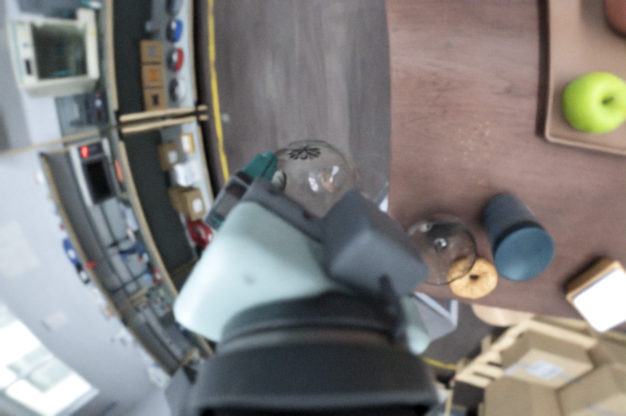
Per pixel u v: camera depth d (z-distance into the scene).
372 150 1.084
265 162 0.135
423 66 0.262
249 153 1.525
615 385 0.347
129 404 1.496
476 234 0.305
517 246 0.183
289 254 0.060
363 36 0.878
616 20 0.086
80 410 1.019
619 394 0.316
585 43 0.127
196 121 1.512
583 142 0.166
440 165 0.303
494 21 0.184
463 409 1.355
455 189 0.303
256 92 1.305
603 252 0.184
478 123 0.253
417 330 0.072
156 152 1.872
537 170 0.225
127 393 1.509
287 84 1.178
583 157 0.178
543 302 0.262
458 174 0.293
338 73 1.015
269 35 1.104
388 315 0.054
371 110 1.010
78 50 0.768
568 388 0.543
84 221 1.314
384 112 0.982
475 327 1.093
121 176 1.103
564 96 0.157
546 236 0.161
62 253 1.137
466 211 0.304
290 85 1.172
